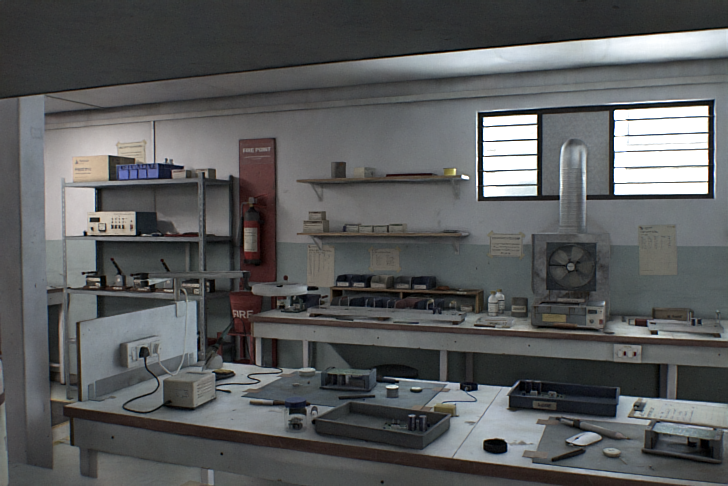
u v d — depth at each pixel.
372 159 4.533
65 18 0.346
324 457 1.750
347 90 4.583
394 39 0.395
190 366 2.647
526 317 3.941
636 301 3.951
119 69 0.466
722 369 3.789
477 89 4.256
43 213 2.052
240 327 4.660
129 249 5.315
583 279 3.785
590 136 4.064
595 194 4.066
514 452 1.651
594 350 3.347
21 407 1.997
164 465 3.716
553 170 4.152
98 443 2.033
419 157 4.412
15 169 1.971
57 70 0.466
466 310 4.200
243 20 0.355
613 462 1.565
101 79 0.498
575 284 3.839
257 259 4.758
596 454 1.621
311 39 0.394
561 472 1.517
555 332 3.407
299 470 1.779
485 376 4.300
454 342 3.611
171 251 5.165
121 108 5.299
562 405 1.993
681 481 1.445
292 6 0.332
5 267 2.000
